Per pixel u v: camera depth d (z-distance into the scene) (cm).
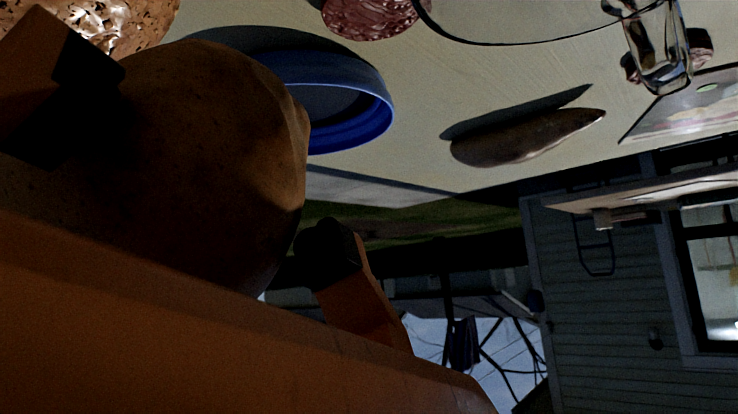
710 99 51.3
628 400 414.5
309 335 6.4
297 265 12.4
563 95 45.9
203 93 8.3
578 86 43.9
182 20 26.4
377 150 59.1
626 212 198.3
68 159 7.5
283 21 27.6
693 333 384.8
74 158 7.4
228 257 8.5
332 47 31.4
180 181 7.8
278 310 6.1
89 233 7.5
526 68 38.4
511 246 1336.4
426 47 32.8
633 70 38.2
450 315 1212.4
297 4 26.1
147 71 8.2
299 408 5.3
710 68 42.9
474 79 39.5
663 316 399.1
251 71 9.6
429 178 81.5
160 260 7.9
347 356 7.0
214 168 8.0
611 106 51.2
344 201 504.8
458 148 55.6
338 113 43.2
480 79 39.7
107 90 6.5
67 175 7.4
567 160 78.7
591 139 65.5
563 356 454.4
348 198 487.5
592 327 437.7
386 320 11.8
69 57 6.2
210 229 8.1
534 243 479.2
